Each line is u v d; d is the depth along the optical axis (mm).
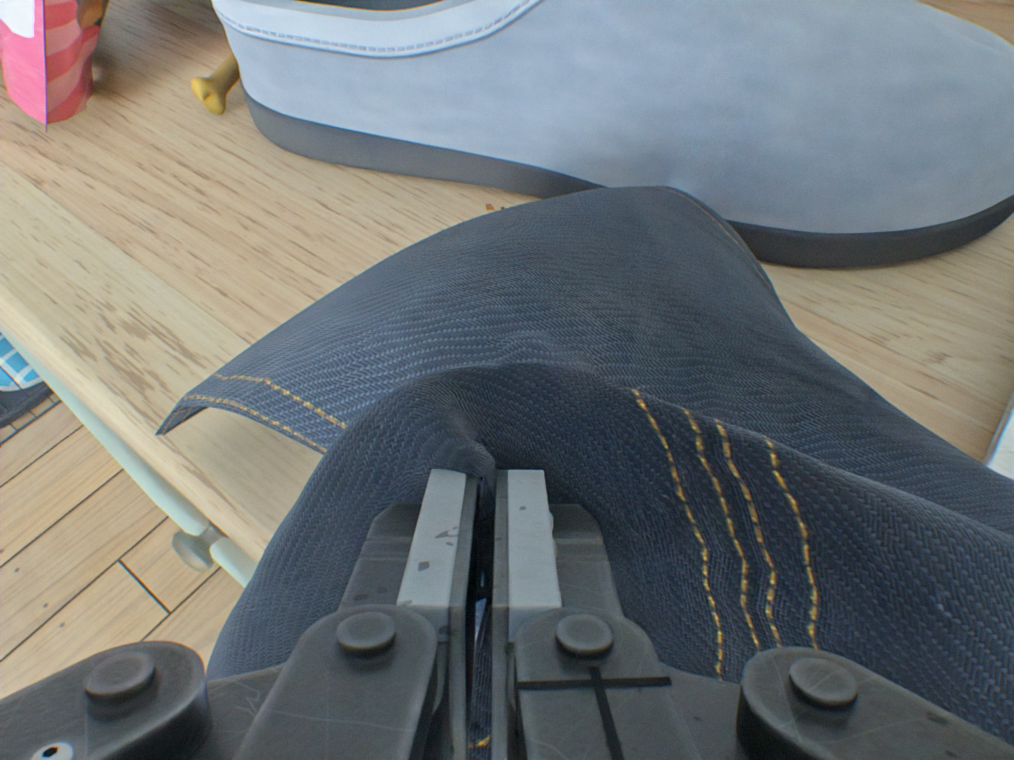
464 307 124
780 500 88
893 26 191
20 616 1014
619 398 100
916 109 183
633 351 125
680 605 103
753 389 132
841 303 205
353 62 211
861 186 190
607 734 50
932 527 82
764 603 93
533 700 54
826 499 86
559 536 89
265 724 51
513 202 235
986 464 150
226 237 227
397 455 104
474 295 126
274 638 122
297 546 114
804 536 87
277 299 210
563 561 83
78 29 250
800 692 53
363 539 109
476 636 99
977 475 122
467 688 75
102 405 192
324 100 226
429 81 210
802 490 87
